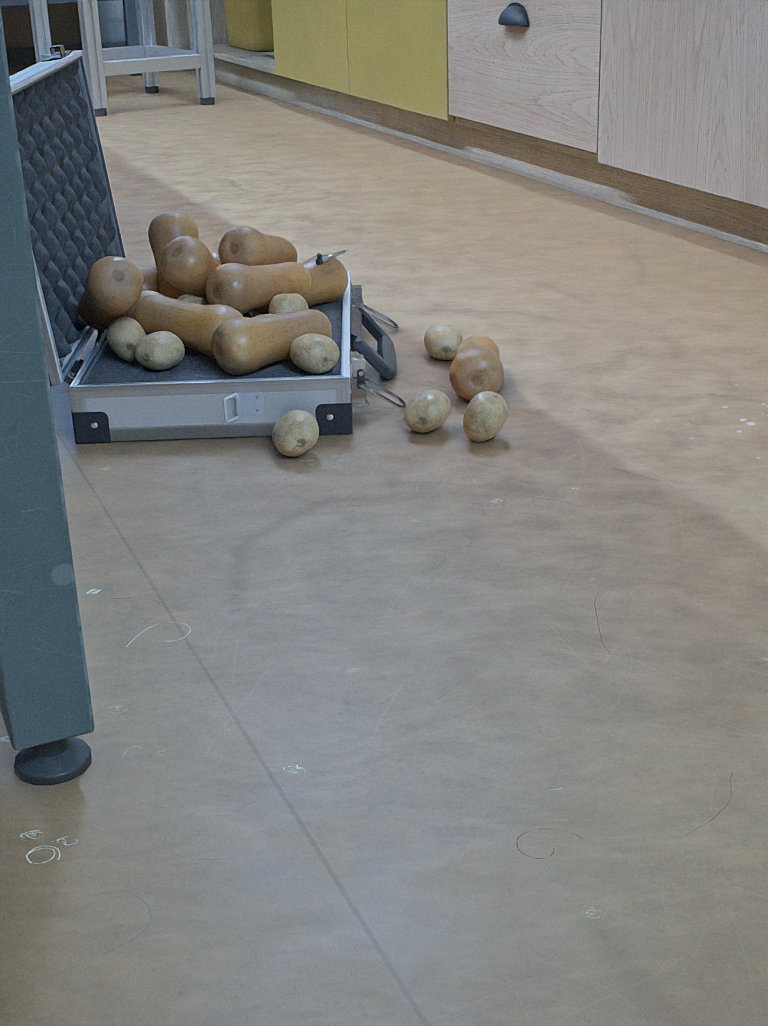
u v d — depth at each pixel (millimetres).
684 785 833
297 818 813
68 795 840
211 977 693
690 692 931
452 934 717
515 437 1388
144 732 903
